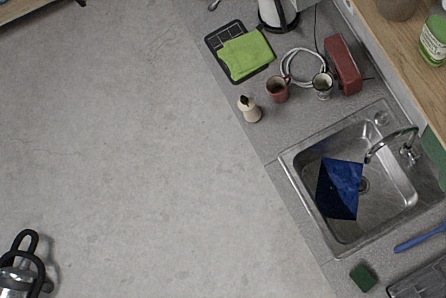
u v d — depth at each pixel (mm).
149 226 2535
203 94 2697
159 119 2665
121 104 2685
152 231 2529
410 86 1009
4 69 2733
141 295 2457
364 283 1546
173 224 2537
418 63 1020
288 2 1651
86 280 2475
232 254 2502
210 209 2554
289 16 1713
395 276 1582
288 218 2542
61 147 2631
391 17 1025
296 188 1644
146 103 2686
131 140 2639
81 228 2534
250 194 2571
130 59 2744
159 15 2805
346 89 1648
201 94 2697
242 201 2563
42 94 2699
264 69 1744
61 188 2581
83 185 2584
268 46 1750
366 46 1721
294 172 1658
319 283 2468
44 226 2536
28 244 2516
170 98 2692
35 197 2571
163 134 2646
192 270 2484
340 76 1617
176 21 2796
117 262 2494
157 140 2638
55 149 2629
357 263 1592
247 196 2569
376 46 1613
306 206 1630
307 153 1727
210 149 2626
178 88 2705
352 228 1788
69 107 2682
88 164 2610
